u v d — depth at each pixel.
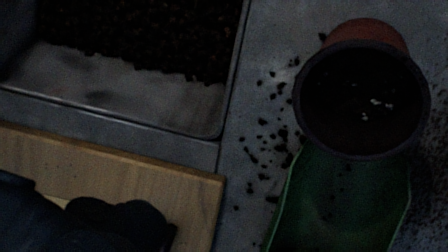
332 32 0.515
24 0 0.600
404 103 0.512
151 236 0.179
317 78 0.510
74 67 0.620
